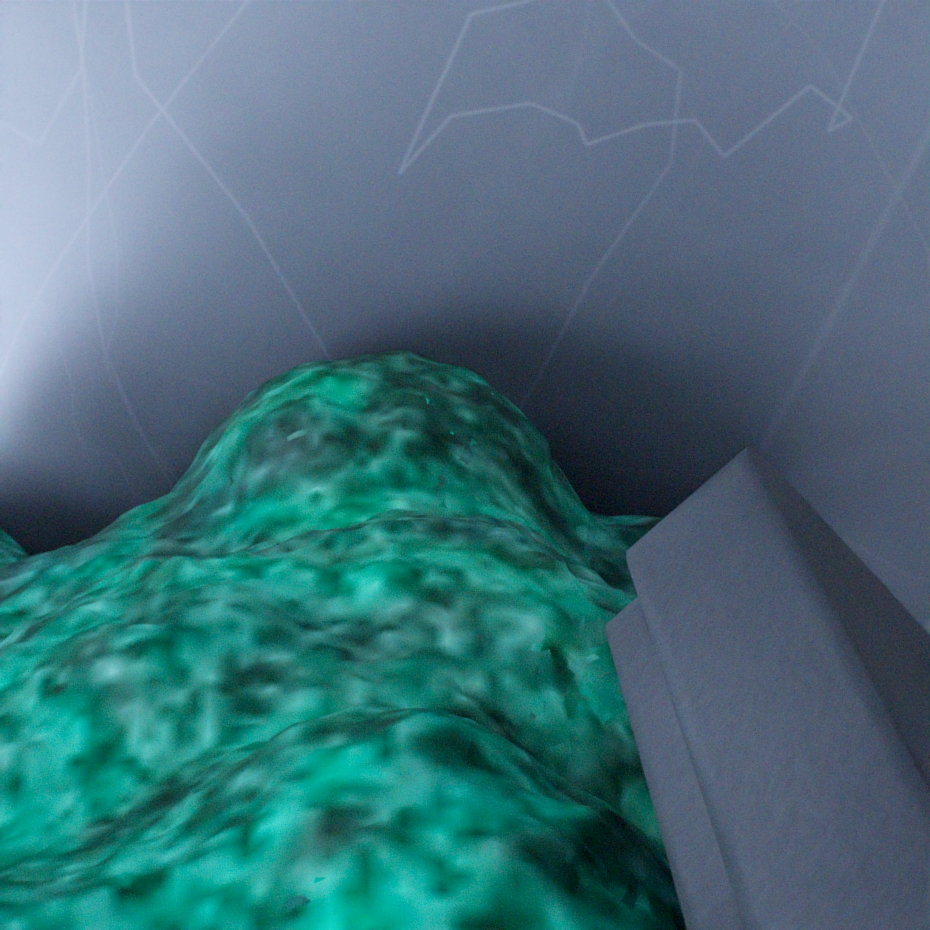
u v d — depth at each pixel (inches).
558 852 2.52
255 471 3.96
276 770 2.67
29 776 3.01
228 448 4.07
